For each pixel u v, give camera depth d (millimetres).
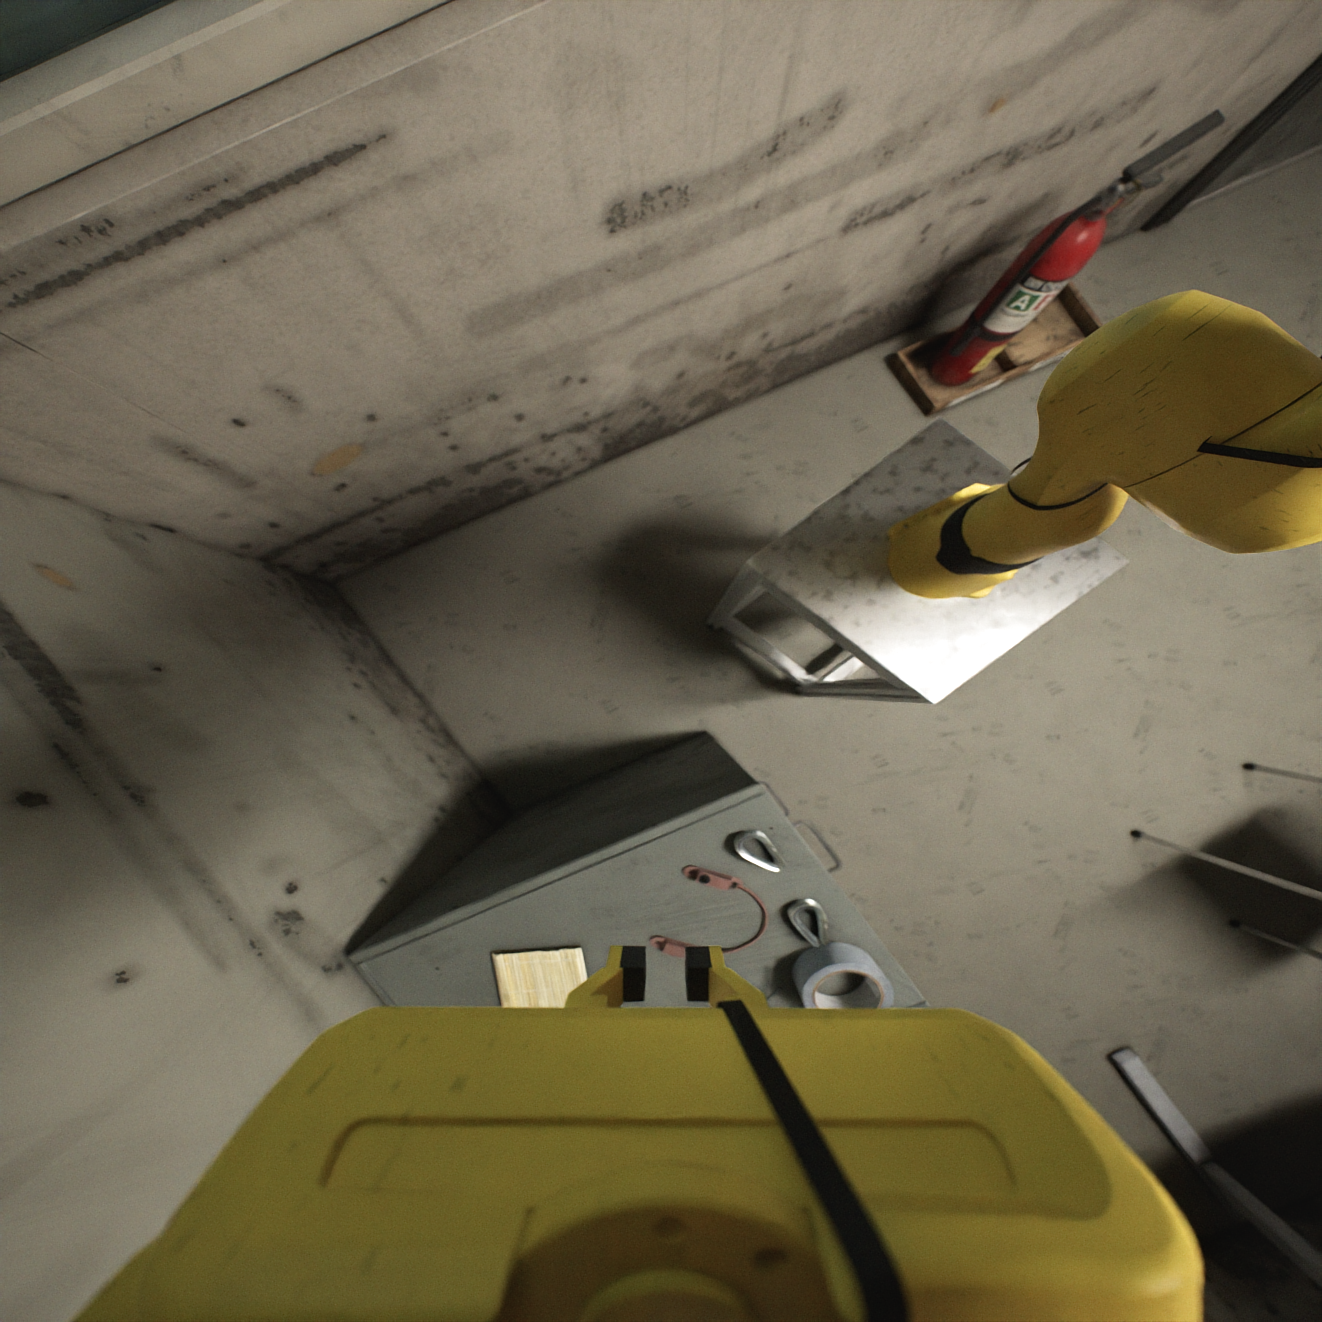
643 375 1007
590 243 679
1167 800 1314
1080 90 771
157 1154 381
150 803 547
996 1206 86
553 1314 80
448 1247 81
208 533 926
